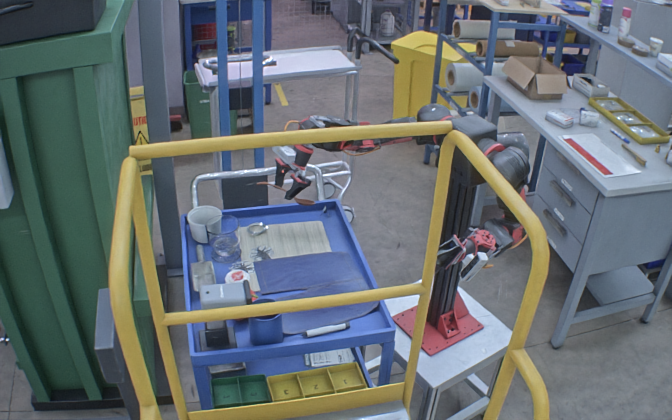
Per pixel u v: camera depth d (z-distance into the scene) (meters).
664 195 2.342
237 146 0.998
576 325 2.778
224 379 1.728
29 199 1.649
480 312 2.156
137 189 0.992
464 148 1.021
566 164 2.438
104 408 2.211
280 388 1.747
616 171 2.223
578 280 2.408
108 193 1.718
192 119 3.941
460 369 1.919
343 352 1.890
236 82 2.444
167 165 2.670
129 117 2.403
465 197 1.781
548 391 2.424
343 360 1.862
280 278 1.636
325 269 1.678
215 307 1.320
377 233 3.361
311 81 5.195
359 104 4.820
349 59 3.115
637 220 2.374
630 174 2.216
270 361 1.843
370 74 5.404
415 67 4.077
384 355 1.501
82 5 1.423
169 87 4.338
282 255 1.726
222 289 1.348
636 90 3.815
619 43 2.545
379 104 4.840
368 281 1.635
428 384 1.871
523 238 1.679
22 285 1.880
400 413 1.470
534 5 2.951
